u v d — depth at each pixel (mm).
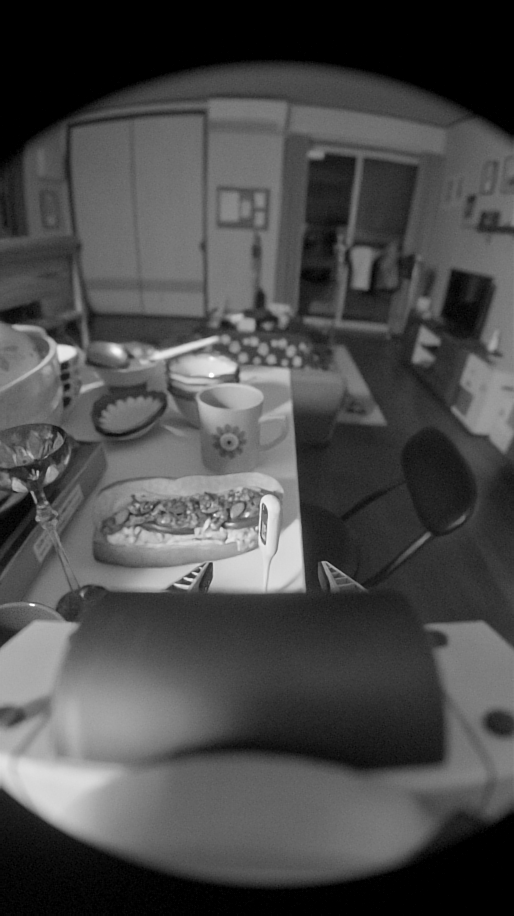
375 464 1874
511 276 2420
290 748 50
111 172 3590
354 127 3306
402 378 3075
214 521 346
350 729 51
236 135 3379
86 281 4276
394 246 3538
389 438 2128
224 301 4390
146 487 358
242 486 383
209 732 51
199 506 358
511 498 1699
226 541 346
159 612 65
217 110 3073
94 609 65
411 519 1524
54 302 3881
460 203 3113
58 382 324
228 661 57
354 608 66
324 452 1942
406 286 4128
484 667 74
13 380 265
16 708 58
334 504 1575
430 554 1358
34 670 73
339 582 175
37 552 319
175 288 4312
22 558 297
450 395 2588
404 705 52
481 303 2450
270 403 704
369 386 2846
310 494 1623
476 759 50
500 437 2097
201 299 4387
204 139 3405
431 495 601
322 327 4544
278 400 719
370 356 3575
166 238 3987
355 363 3337
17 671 72
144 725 51
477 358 2213
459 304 2769
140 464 500
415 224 3724
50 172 3185
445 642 83
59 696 53
